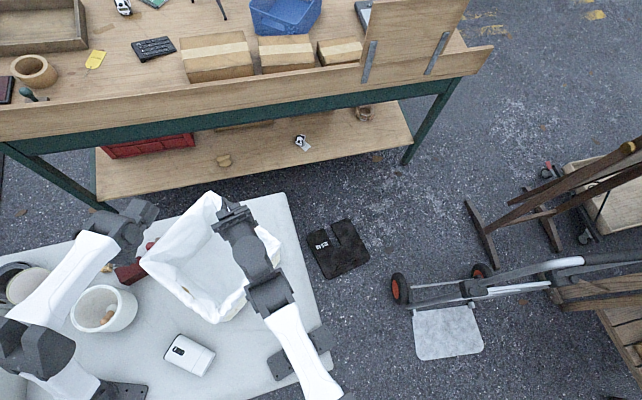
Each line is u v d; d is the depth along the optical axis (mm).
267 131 1816
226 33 1159
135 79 1168
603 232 1889
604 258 790
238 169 1711
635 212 1974
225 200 725
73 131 1086
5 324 550
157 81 1174
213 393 910
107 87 1145
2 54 1141
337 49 1233
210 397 906
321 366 576
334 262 1808
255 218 1116
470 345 1722
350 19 1388
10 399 829
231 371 934
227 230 658
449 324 1754
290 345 582
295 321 597
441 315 1768
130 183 1627
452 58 1237
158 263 850
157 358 930
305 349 581
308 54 1184
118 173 1642
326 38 1332
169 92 1037
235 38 1154
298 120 1863
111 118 1075
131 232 712
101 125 1092
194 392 907
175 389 906
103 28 1242
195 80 1117
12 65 1084
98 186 1606
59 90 1122
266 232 884
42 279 947
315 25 1355
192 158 1711
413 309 1728
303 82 1150
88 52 1194
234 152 1747
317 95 1232
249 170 1714
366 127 1888
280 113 1327
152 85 1165
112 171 1643
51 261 1004
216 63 1104
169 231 862
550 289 1839
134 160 1676
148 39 1226
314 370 569
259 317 996
